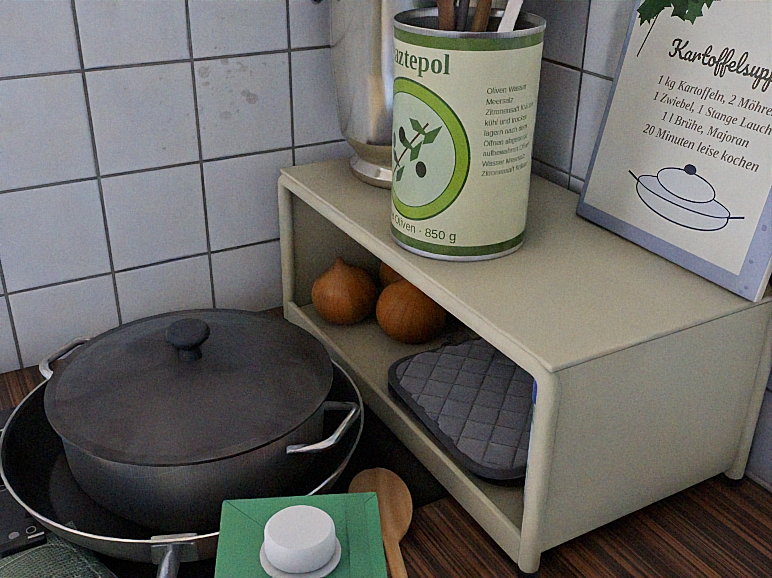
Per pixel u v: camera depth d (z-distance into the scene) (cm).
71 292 83.5
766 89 58.3
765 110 58.4
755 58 58.9
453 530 64.4
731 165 60.8
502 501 64.6
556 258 66.3
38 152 76.6
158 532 62.5
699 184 63.1
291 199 85.8
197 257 88.7
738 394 64.3
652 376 57.9
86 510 64.5
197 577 59.4
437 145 61.8
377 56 72.2
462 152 61.6
